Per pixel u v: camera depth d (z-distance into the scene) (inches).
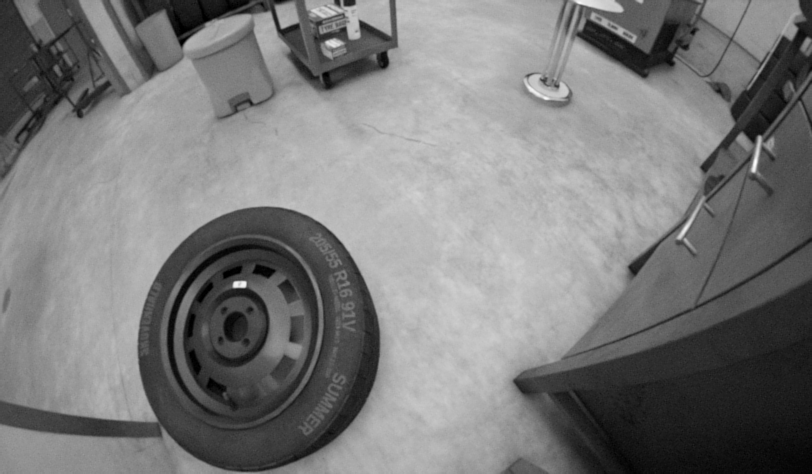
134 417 21.88
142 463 16.19
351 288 22.79
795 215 4.67
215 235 25.36
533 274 31.51
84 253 33.10
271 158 41.10
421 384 26.12
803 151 5.51
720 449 7.45
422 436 23.64
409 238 33.97
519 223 34.82
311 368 19.80
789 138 7.50
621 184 38.17
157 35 55.49
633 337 11.33
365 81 50.68
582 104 48.00
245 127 45.48
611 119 46.19
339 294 22.37
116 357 25.29
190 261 24.37
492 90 48.92
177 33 68.61
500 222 34.91
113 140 49.17
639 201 36.64
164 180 40.25
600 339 16.23
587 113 46.60
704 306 7.34
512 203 36.30
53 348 23.98
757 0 32.69
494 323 28.95
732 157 33.37
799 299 3.15
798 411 3.61
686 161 41.69
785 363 4.39
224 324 22.32
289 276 25.51
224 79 41.02
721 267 8.36
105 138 50.39
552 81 47.77
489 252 32.96
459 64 53.72
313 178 38.76
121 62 53.34
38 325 25.31
